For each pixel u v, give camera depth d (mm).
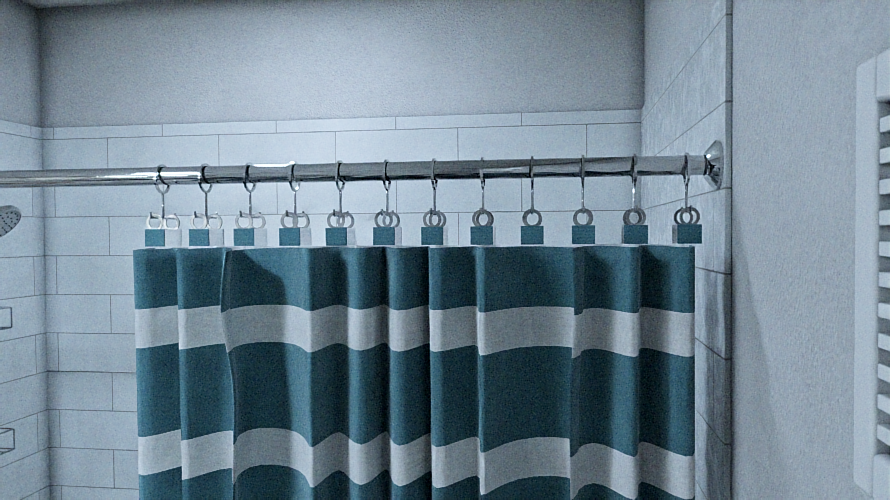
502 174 929
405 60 1788
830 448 558
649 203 1556
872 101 449
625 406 836
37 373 1905
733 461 862
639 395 876
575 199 1730
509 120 1747
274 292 950
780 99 678
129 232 1897
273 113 1840
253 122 1840
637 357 832
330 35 1813
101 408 1922
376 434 912
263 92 1843
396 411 882
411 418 892
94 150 1905
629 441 832
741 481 825
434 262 860
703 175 909
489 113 1762
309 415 875
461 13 1765
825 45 565
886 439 438
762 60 736
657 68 1486
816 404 587
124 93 1897
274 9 1832
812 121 594
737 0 836
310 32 1821
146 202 1888
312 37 1820
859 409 469
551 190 1737
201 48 1863
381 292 924
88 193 1911
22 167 1854
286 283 935
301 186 1827
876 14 475
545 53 1739
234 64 1852
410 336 888
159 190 996
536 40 1741
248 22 1843
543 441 909
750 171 783
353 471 894
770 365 712
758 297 754
